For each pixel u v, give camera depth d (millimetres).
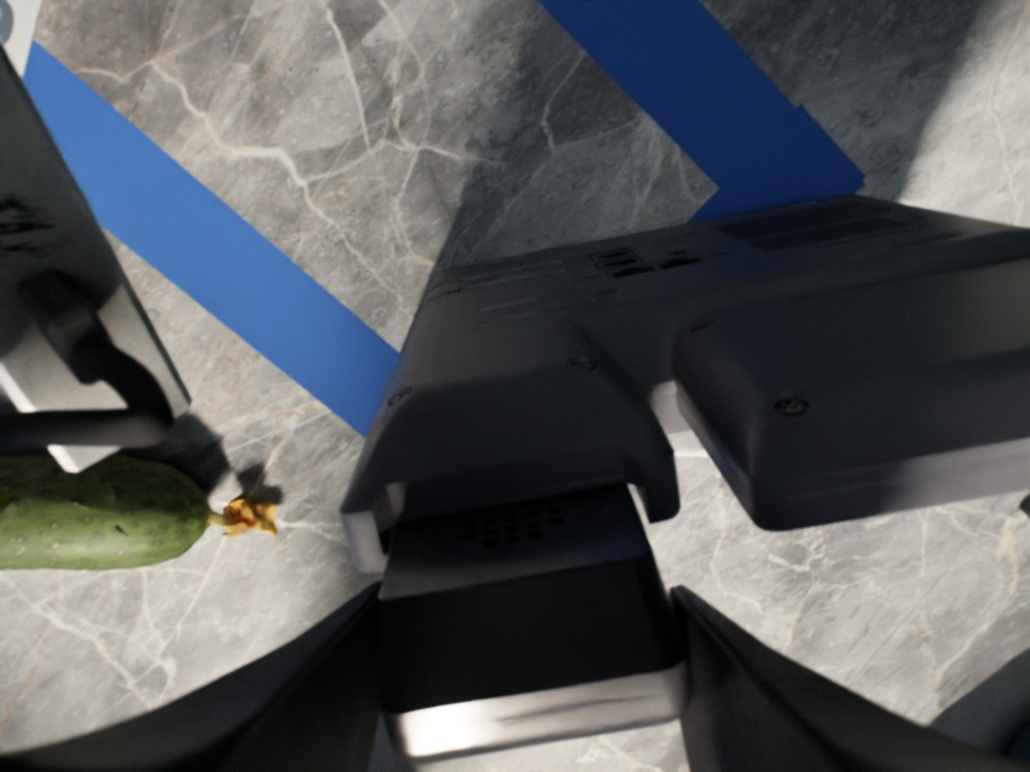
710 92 291
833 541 358
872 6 282
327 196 300
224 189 298
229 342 318
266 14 278
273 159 294
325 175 297
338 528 349
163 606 360
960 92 293
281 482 340
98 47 280
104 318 132
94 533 296
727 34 284
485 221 305
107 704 378
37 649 366
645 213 305
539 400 153
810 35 285
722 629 115
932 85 292
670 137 296
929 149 300
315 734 101
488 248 308
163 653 369
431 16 279
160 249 305
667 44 285
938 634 378
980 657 383
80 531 295
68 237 123
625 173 300
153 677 373
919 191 305
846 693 90
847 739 76
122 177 295
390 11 278
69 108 286
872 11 283
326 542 351
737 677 102
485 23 281
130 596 358
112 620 362
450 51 283
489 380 157
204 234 303
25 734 383
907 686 388
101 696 376
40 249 121
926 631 377
